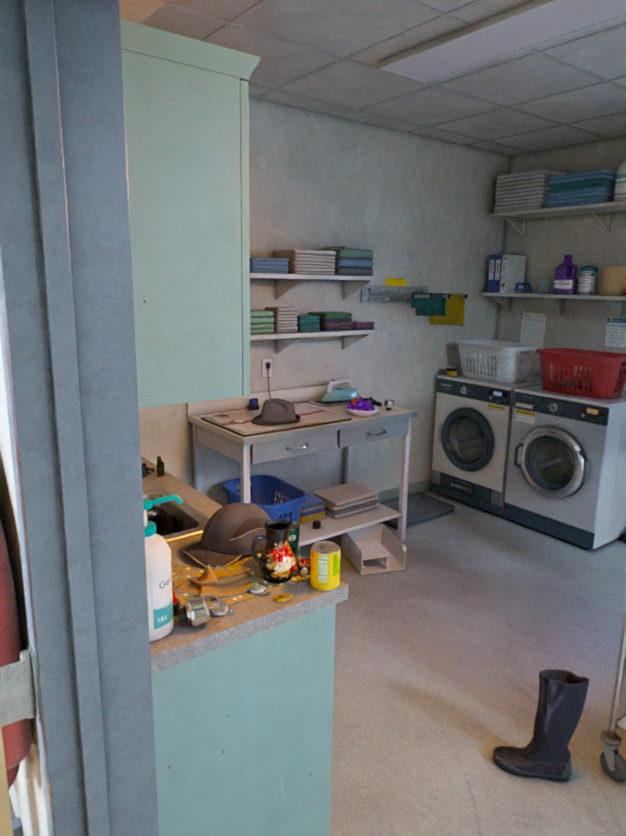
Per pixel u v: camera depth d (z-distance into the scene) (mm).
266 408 3316
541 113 3658
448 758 2192
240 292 1230
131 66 1026
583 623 3087
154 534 1302
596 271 4285
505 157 4838
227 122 1147
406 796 2027
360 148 3967
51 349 830
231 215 1187
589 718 2409
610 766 2103
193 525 2002
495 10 2298
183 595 1503
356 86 3217
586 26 2354
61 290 823
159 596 1298
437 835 1885
